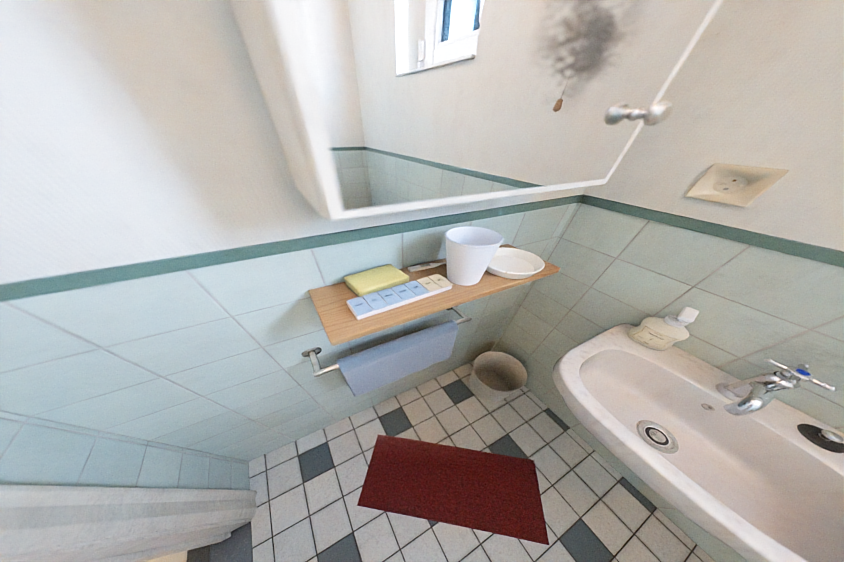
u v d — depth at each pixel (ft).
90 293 0.982
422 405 3.592
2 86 0.593
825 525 1.214
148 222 0.904
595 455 3.086
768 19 1.120
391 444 3.141
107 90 0.663
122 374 1.314
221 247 1.080
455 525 2.529
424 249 1.679
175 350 1.357
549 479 2.870
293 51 0.429
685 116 1.437
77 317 1.022
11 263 0.819
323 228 1.234
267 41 0.453
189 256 1.034
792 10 1.068
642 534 2.497
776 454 1.415
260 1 0.404
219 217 0.995
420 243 1.620
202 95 0.745
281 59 0.446
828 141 1.113
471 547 2.400
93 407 1.382
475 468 2.937
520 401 3.669
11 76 0.589
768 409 1.499
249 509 2.490
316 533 2.462
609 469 2.963
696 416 1.687
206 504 2.007
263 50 0.515
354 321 1.242
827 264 1.235
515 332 3.561
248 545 2.385
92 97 0.660
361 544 2.404
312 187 0.673
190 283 1.132
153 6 0.607
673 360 1.801
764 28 1.136
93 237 0.865
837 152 1.106
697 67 1.334
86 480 1.358
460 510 2.617
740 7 1.165
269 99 0.709
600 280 2.229
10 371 1.055
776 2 1.090
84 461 1.388
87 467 1.389
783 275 1.362
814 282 1.287
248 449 2.716
